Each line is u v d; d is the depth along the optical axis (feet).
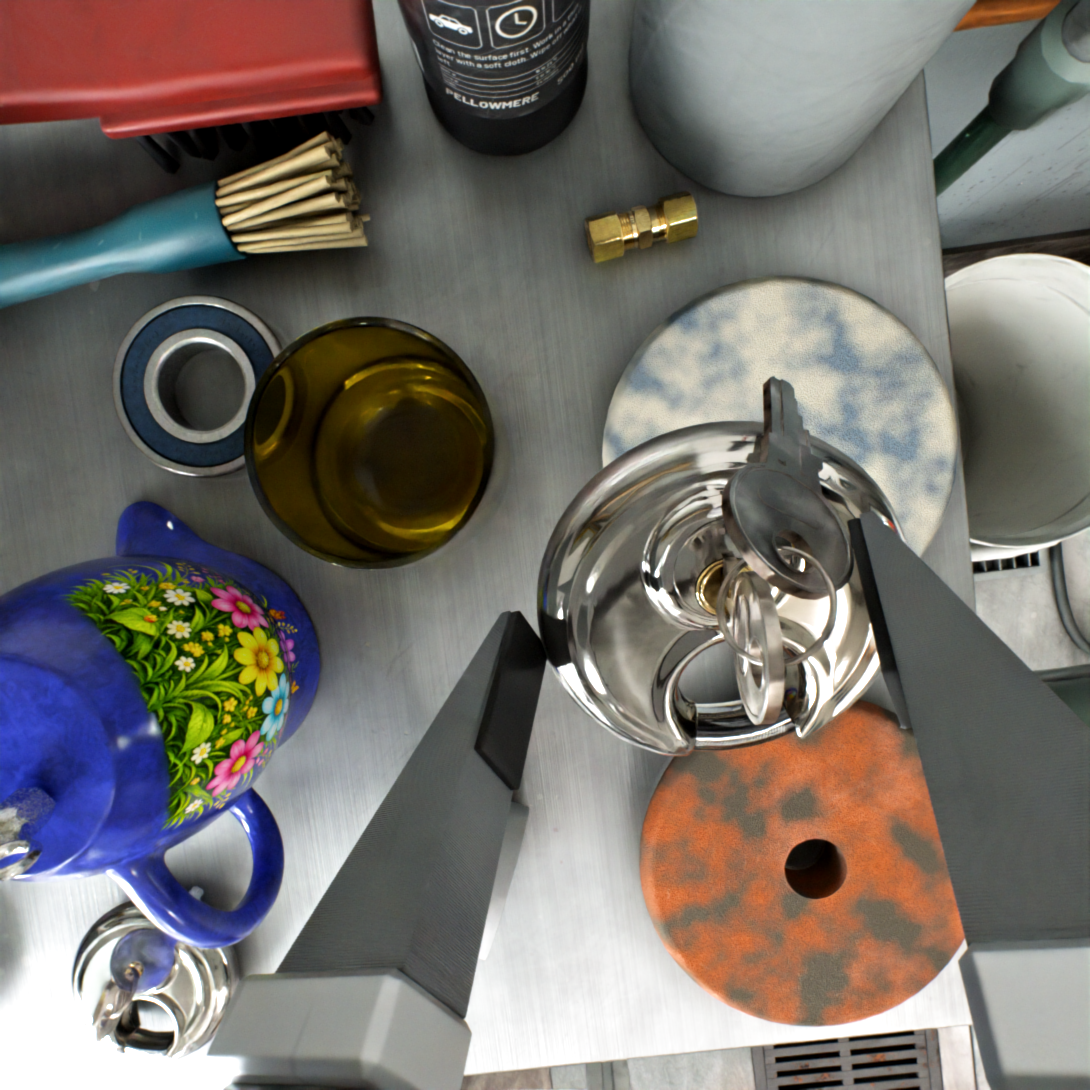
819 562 0.355
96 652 0.663
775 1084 4.044
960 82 1.829
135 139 0.939
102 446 1.032
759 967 0.956
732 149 0.874
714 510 0.400
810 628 0.444
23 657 0.637
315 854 1.057
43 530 1.041
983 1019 0.203
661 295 0.998
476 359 1.010
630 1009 1.056
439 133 0.994
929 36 0.684
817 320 0.907
